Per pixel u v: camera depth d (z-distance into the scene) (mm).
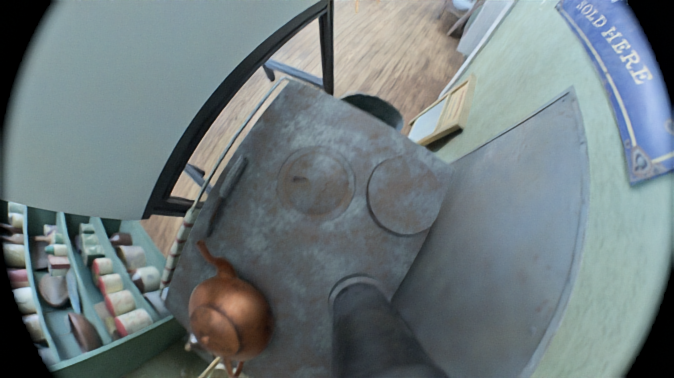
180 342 744
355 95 991
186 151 399
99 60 80
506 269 181
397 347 134
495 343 125
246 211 404
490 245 238
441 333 219
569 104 134
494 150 344
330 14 560
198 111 353
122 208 237
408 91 1291
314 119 446
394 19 1478
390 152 435
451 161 570
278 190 416
